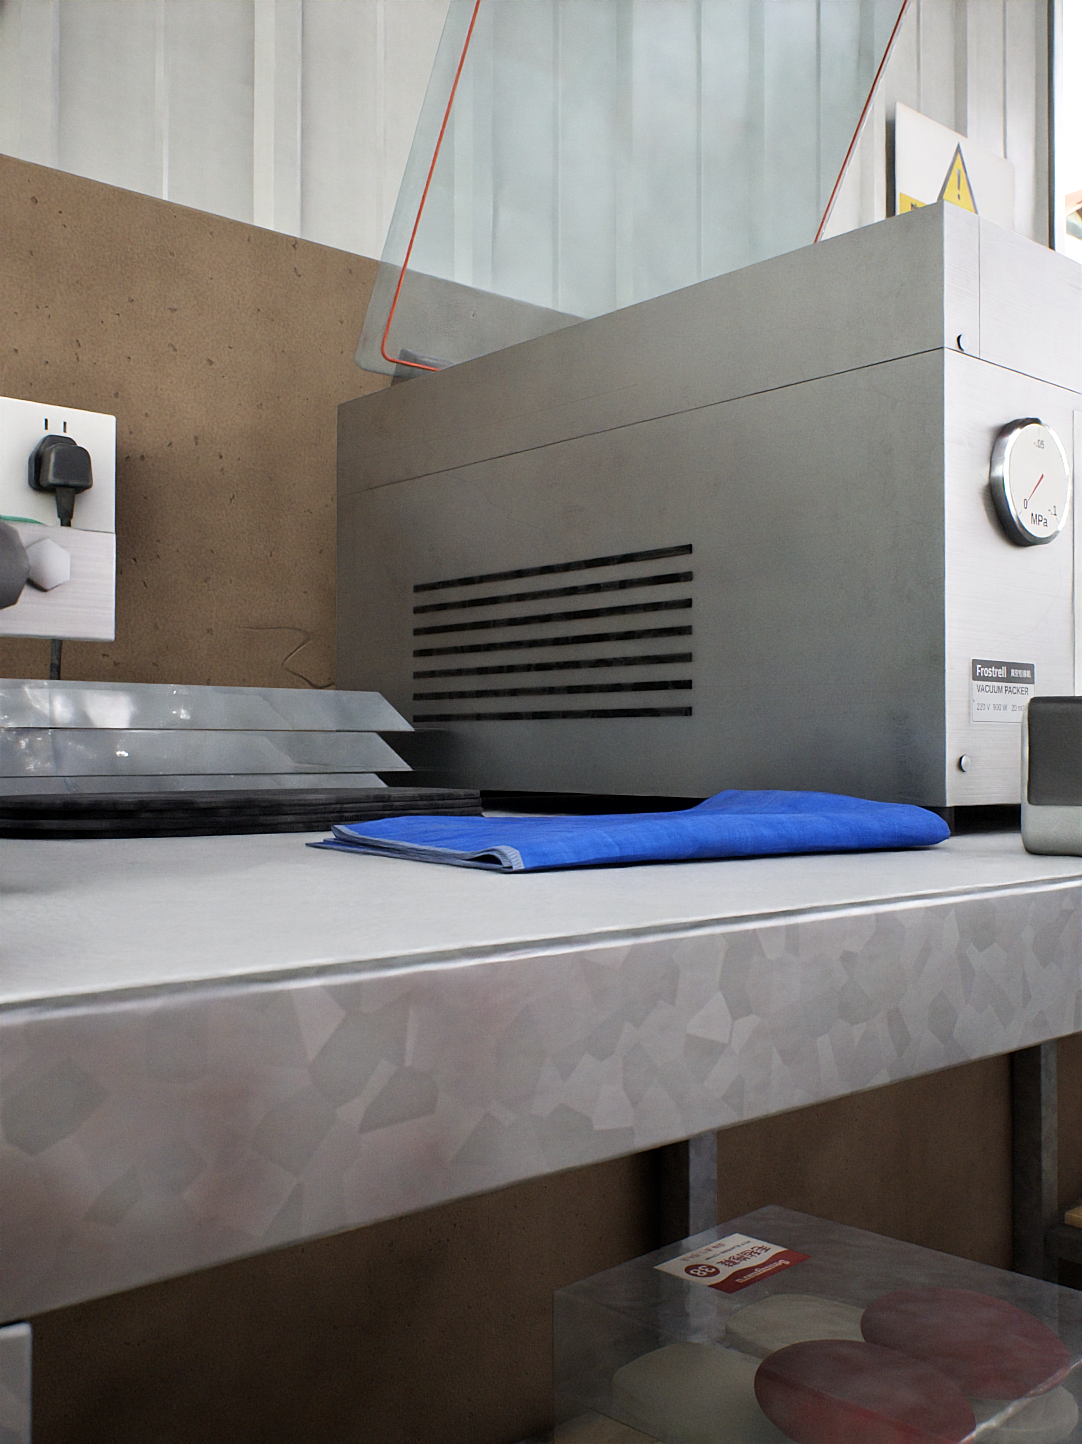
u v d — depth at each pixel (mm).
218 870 470
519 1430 1236
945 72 1970
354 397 1135
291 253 1097
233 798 661
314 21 1278
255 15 1237
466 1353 1198
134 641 1006
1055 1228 1758
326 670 1114
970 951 402
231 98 1220
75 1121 226
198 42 1200
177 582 1029
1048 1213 1760
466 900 378
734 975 334
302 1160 254
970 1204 1722
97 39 1140
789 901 377
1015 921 418
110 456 960
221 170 1213
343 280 1129
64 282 975
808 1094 352
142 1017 234
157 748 1017
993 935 410
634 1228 1335
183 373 1034
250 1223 247
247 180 1230
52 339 969
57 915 342
